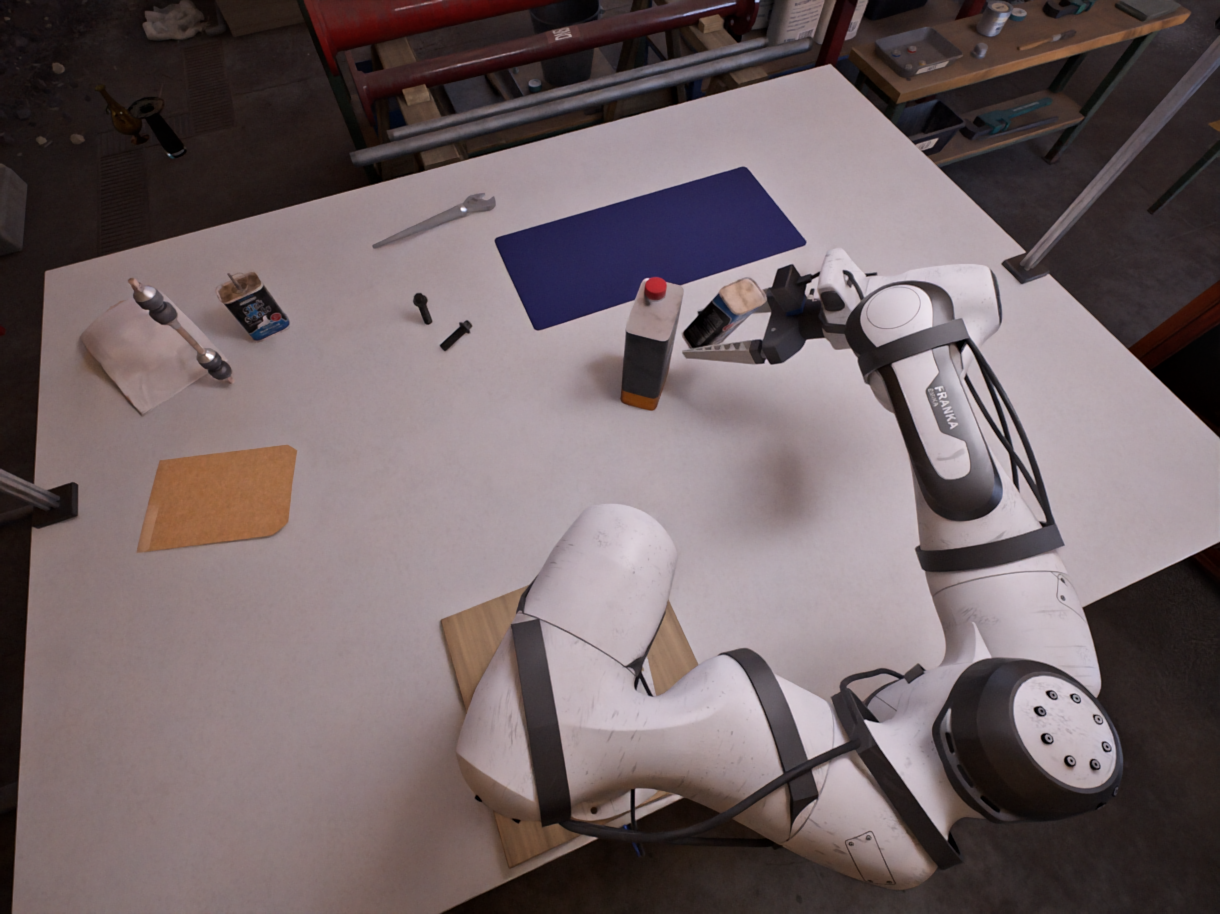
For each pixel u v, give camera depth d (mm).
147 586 853
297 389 1011
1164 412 966
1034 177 2382
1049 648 466
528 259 1143
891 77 1775
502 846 700
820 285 682
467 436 963
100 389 1016
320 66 2818
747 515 892
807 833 395
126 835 710
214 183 2432
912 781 404
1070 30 1854
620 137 1318
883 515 889
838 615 820
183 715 772
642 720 404
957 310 637
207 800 726
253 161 2495
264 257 1159
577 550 461
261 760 746
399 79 1455
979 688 404
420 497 913
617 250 1151
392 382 1015
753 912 1284
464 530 887
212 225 2316
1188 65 2728
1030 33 1876
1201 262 2155
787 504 899
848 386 999
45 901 681
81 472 941
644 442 953
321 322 1080
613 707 409
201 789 732
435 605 834
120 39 2953
